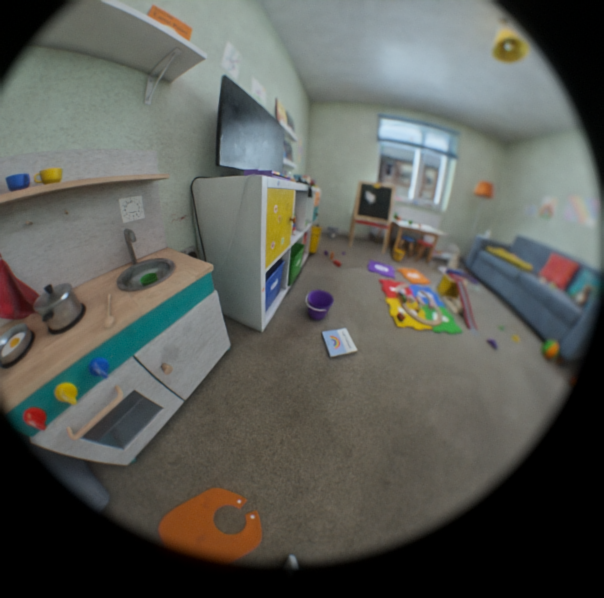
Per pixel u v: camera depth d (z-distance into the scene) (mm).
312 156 2345
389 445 210
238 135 595
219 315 497
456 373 363
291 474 176
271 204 565
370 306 941
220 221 587
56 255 162
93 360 121
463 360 406
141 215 400
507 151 776
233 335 702
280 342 689
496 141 860
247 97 554
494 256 892
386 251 1988
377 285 1184
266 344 672
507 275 663
